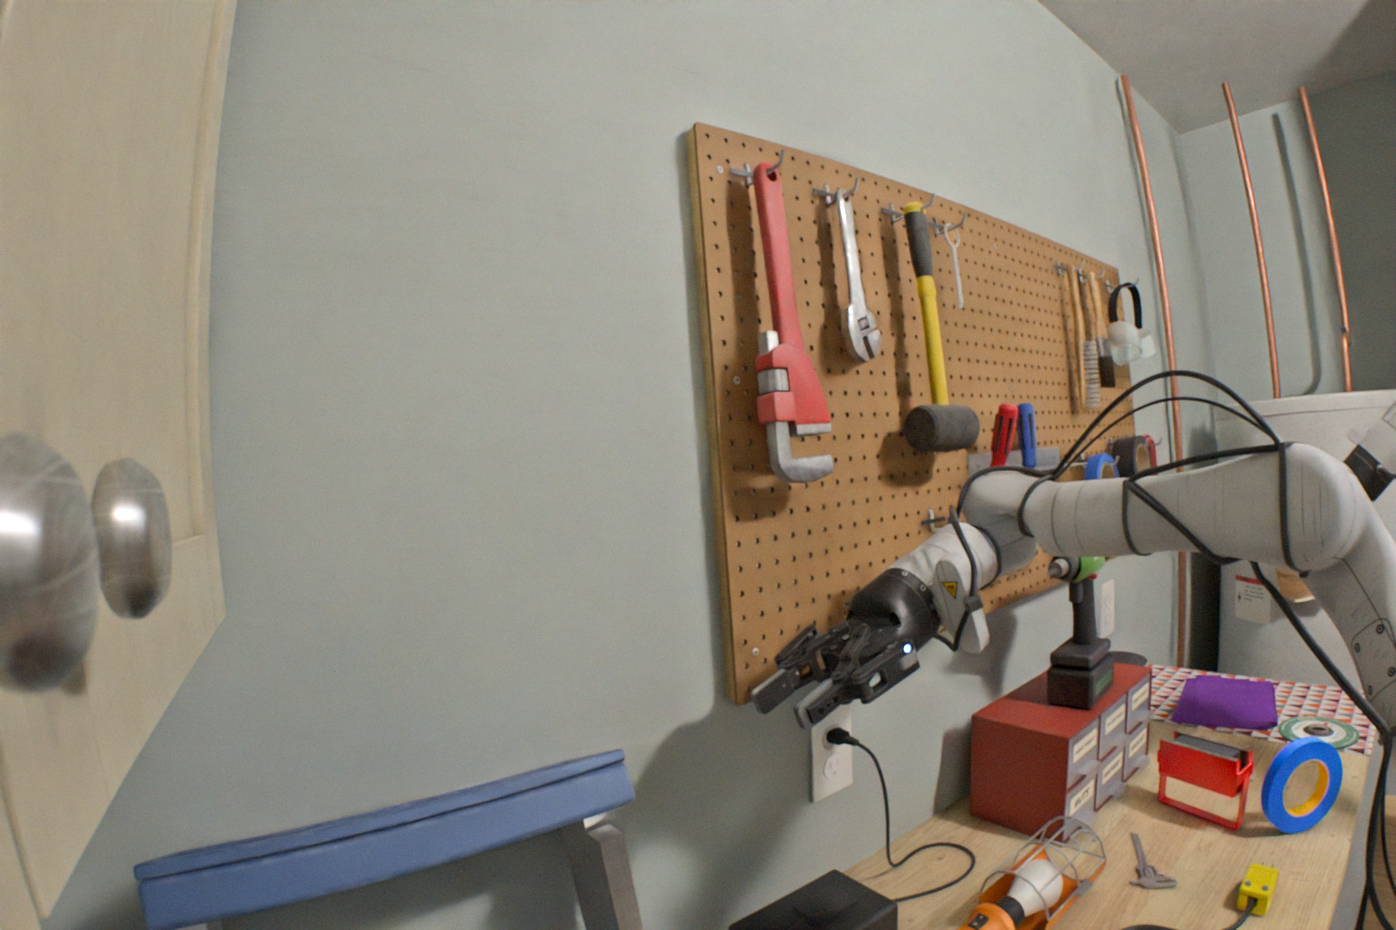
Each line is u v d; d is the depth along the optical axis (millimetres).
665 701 671
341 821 471
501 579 581
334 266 502
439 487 552
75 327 153
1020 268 1059
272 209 471
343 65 499
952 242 943
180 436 319
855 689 494
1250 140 1681
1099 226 1344
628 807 642
